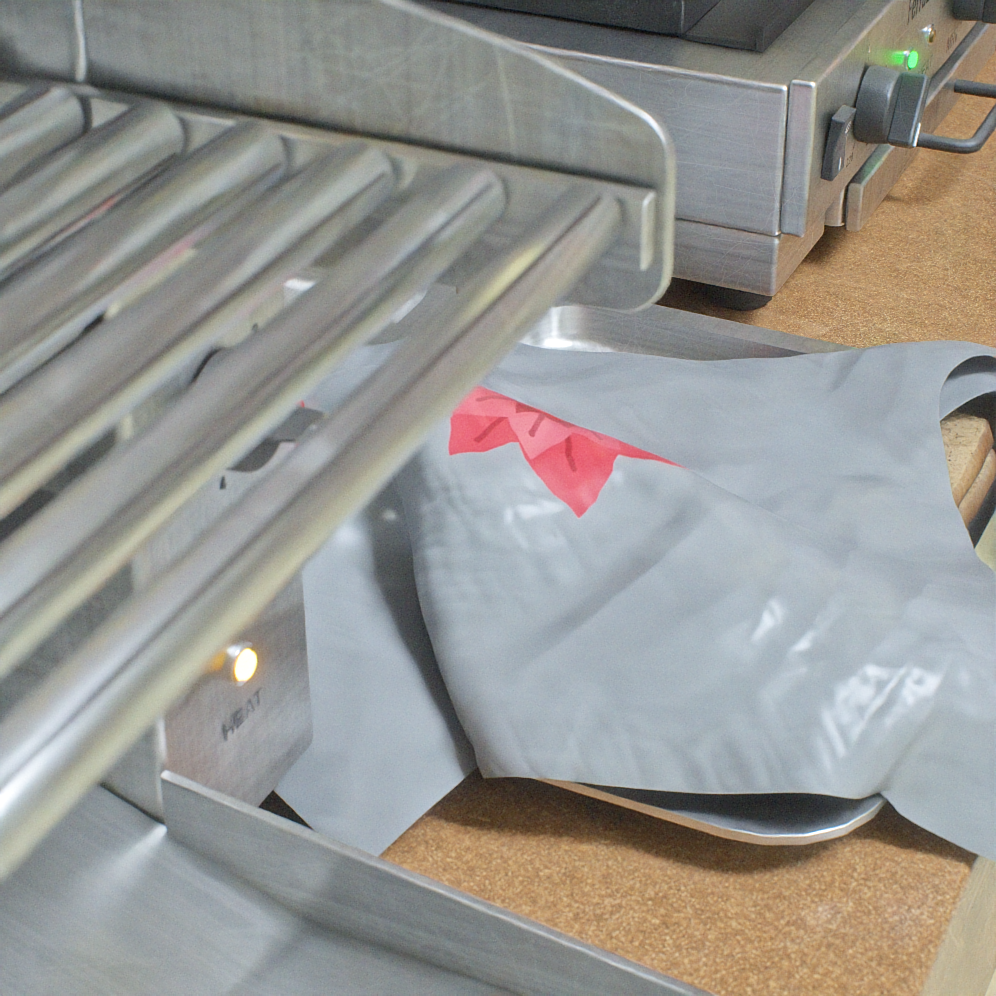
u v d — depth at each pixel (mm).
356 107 488
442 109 478
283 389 396
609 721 697
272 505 353
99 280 432
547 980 598
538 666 711
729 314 1029
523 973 601
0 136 486
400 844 713
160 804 638
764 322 1022
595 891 694
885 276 1062
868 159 1059
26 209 454
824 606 710
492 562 742
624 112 459
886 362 898
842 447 862
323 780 718
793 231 972
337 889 617
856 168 1029
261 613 663
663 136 459
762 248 983
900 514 818
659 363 931
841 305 1036
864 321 1022
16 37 517
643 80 967
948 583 741
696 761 691
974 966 774
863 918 683
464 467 755
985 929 780
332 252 511
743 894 692
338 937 624
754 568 720
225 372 389
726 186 975
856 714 685
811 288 1051
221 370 391
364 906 616
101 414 392
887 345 915
